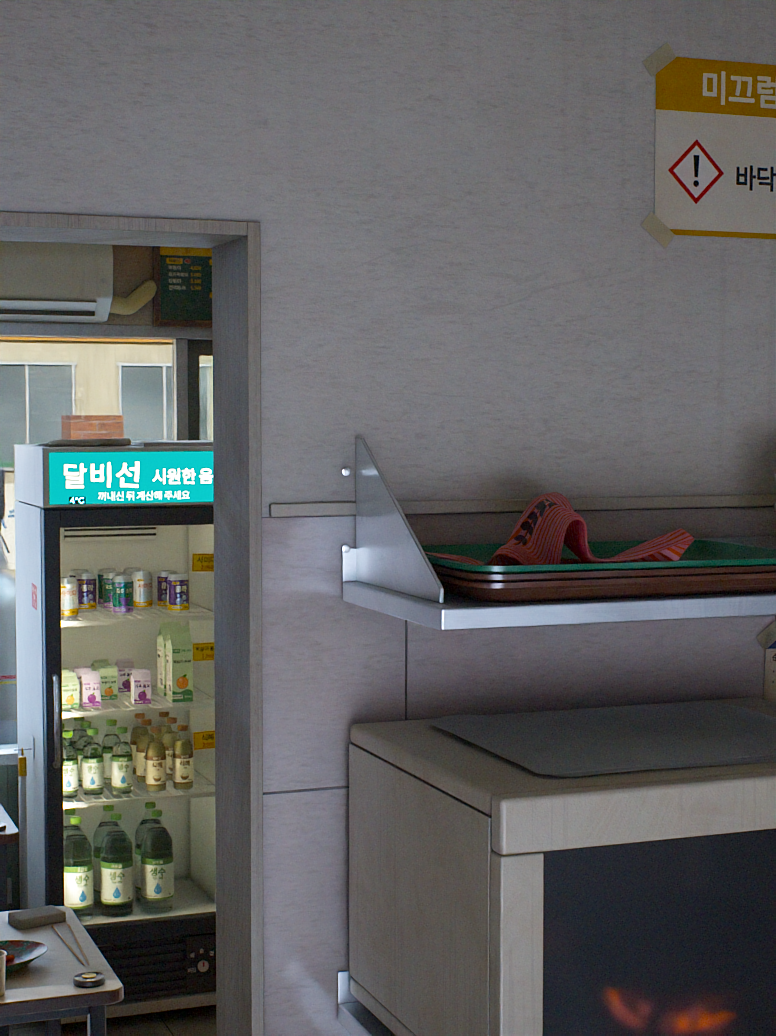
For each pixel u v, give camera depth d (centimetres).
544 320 161.2
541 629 163.0
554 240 161.1
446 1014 134.6
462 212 157.7
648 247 164.7
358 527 154.6
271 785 154.3
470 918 129.7
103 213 146.0
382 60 154.1
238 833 157.0
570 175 161.3
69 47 144.2
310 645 154.9
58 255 530.4
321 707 155.6
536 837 125.1
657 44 163.8
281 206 151.5
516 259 159.9
